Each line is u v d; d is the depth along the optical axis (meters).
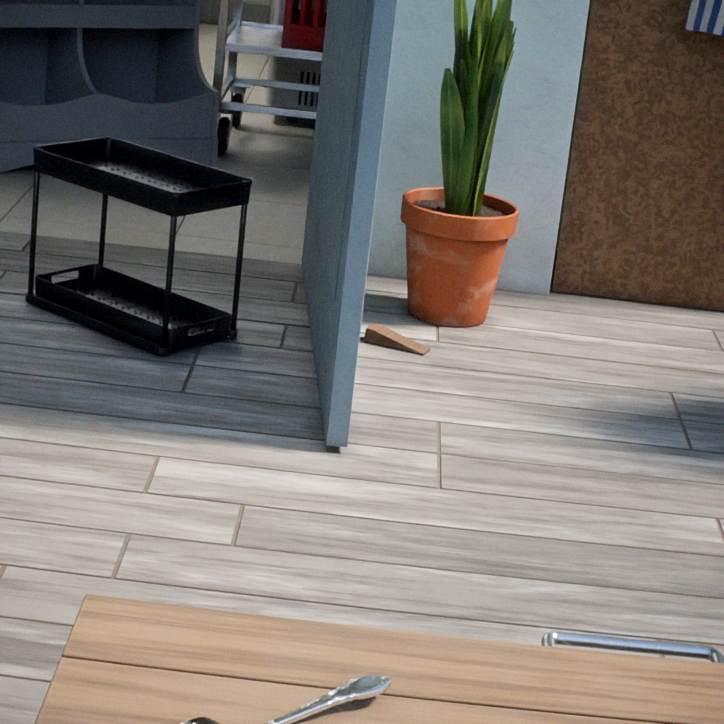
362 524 2.698
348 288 2.864
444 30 3.798
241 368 3.299
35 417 2.960
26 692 2.120
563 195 3.940
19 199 4.270
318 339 3.287
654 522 2.821
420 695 1.212
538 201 3.908
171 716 1.150
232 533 2.618
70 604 2.349
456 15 3.535
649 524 2.811
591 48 3.824
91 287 3.637
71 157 3.519
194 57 4.818
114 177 3.297
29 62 4.839
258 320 3.578
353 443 3.008
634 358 3.607
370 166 2.802
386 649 1.270
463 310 3.656
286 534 2.635
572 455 3.062
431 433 3.089
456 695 1.217
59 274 3.728
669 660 1.297
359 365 3.386
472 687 1.230
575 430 3.179
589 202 3.930
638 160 3.897
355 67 2.920
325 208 3.331
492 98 3.558
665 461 3.081
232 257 3.983
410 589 2.505
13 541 2.507
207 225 4.218
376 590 2.491
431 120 3.860
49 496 2.668
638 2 3.789
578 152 3.896
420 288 3.660
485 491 2.870
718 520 2.859
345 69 3.124
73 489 2.702
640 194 3.921
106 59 4.950
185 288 3.728
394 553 2.613
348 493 2.804
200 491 2.749
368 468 2.910
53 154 3.393
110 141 3.570
